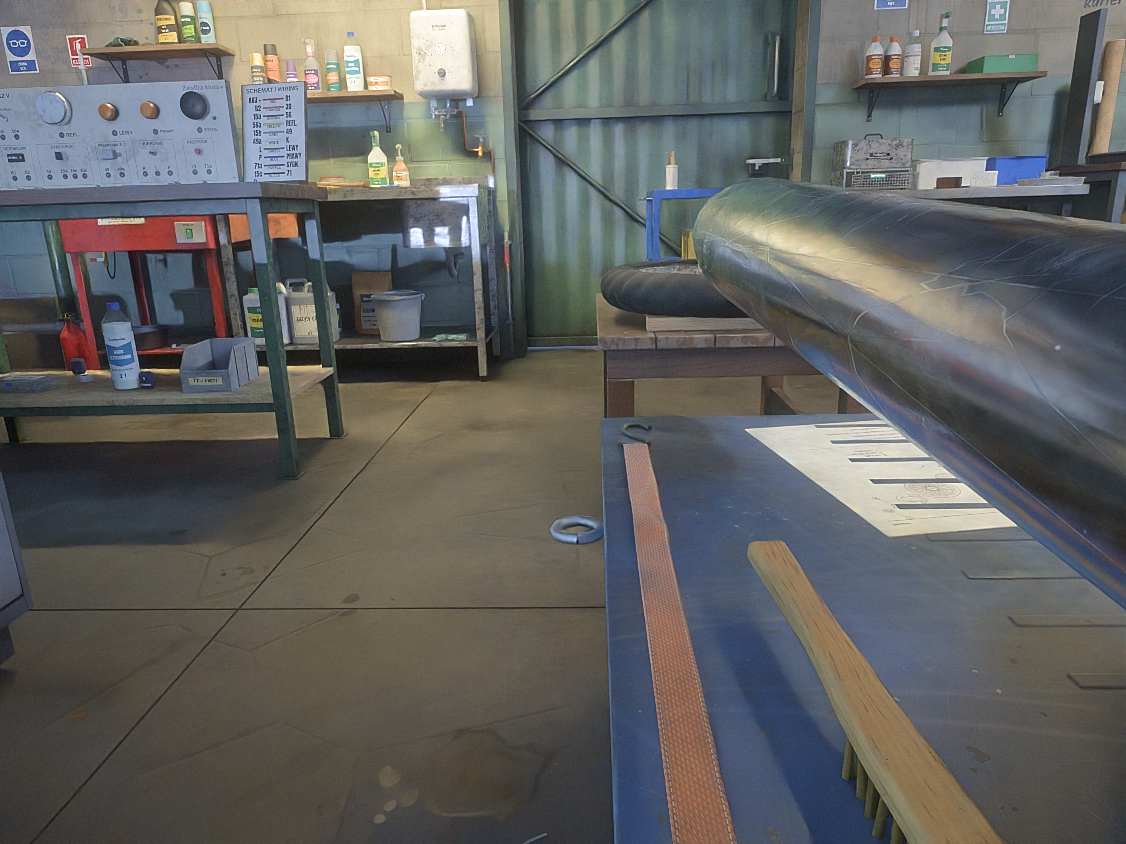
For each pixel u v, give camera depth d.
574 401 3.150
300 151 2.379
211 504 2.132
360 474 2.342
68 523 2.028
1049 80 3.625
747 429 0.853
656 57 3.939
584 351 4.247
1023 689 0.391
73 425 3.017
